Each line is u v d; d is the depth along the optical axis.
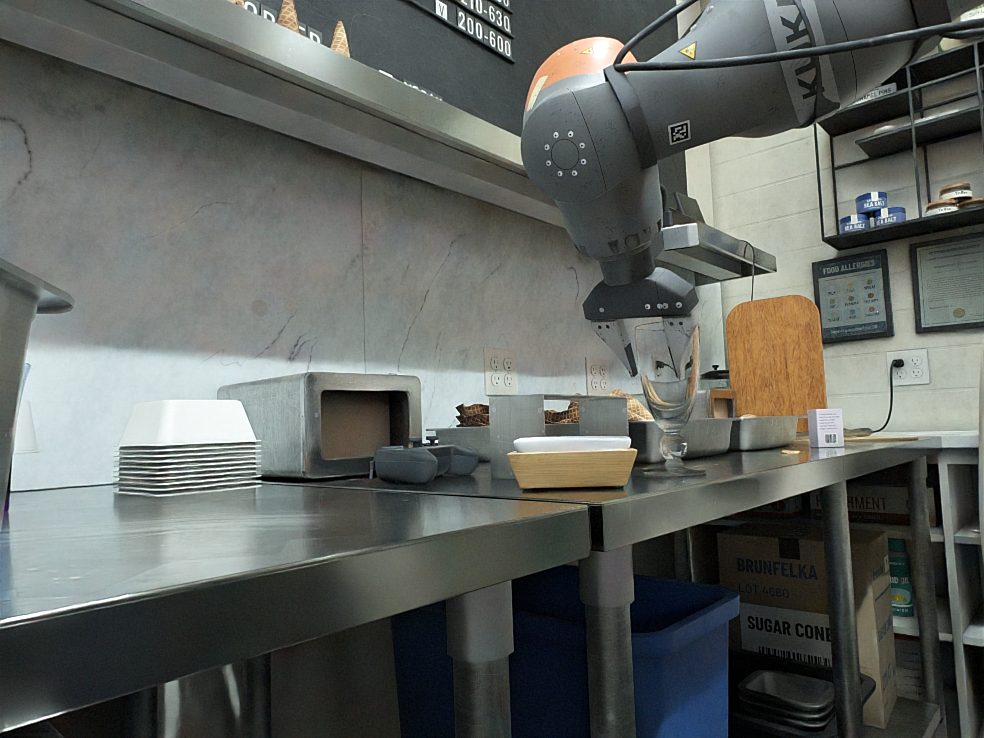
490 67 1.677
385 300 1.350
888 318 2.204
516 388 1.627
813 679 1.432
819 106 0.547
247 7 1.178
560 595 1.110
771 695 1.356
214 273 1.088
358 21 1.371
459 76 1.588
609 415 0.968
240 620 0.303
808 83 0.531
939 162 2.139
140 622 0.272
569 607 1.096
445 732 0.954
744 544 1.687
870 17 0.495
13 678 0.239
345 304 1.276
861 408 2.270
